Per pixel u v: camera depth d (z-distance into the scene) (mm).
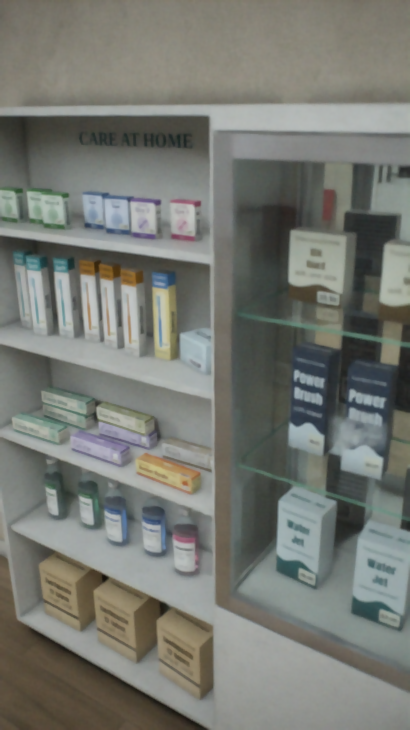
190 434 1820
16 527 2040
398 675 1250
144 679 1941
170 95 1536
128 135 1616
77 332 1777
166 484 1642
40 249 1917
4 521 2044
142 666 1986
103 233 1551
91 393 1994
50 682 2042
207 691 1889
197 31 1447
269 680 1455
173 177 1582
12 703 1970
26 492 2091
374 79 1275
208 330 1600
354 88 1301
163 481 1645
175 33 1478
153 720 1912
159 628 1893
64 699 1982
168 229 1590
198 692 1861
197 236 1454
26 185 1848
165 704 1880
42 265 1723
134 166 1636
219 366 1252
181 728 1886
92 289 1688
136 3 1509
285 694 1441
